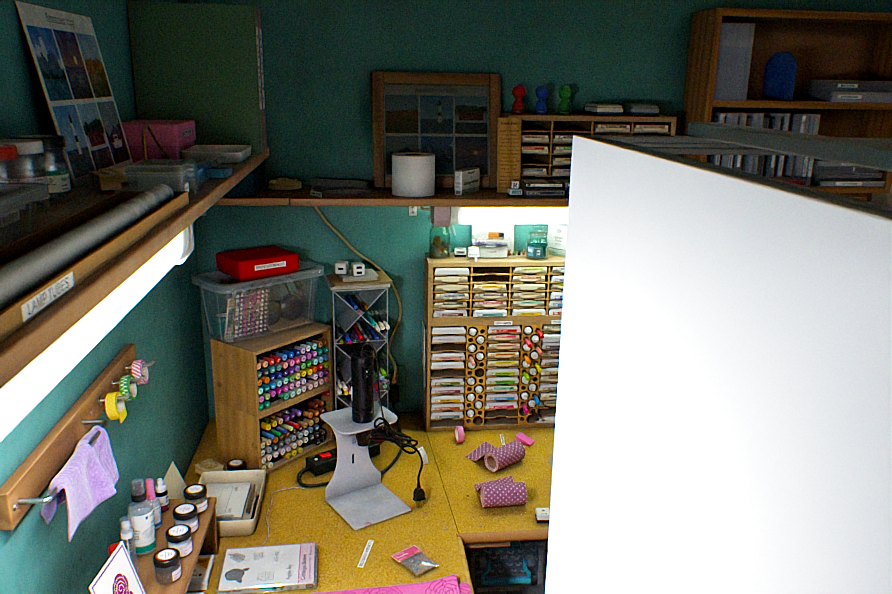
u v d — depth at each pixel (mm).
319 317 2166
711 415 540
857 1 2094
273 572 1503
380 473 1858
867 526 373
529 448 2062
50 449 1049
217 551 1580
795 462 435
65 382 1146
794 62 1983
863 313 374
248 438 1876
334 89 2001
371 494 1811
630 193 697
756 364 477
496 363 2115
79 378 1203
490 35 2009
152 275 783
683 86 2103
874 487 367
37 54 1029
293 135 2021
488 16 1995
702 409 554
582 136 858
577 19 2023
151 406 1609
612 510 760
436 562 1568
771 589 462
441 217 1878
